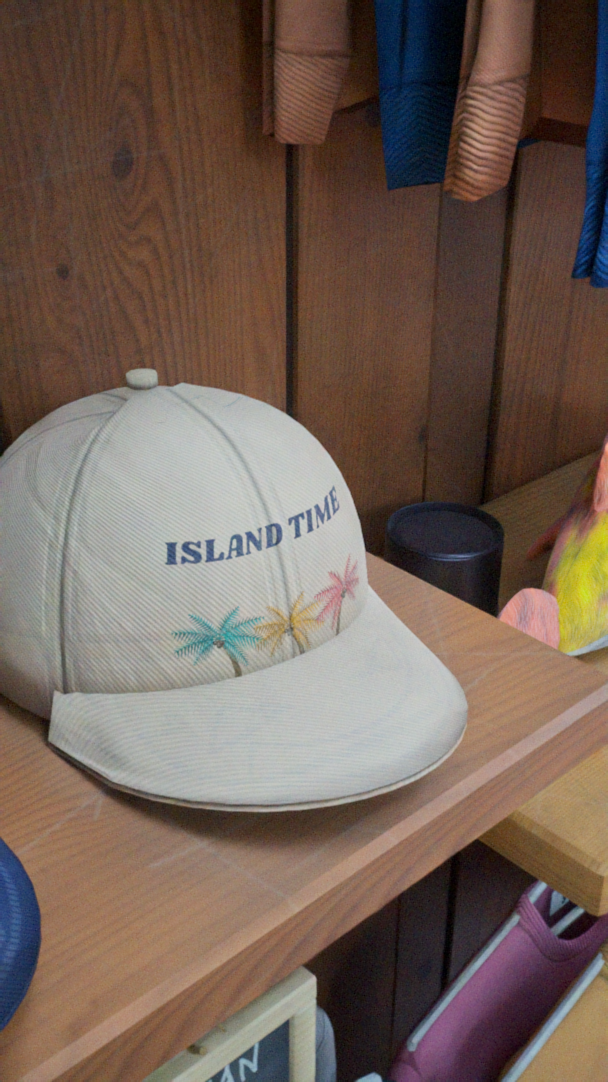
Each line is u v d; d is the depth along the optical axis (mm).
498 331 899
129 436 472
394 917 1092
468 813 481
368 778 429
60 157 594
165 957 398
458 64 579
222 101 648
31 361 624
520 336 909
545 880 635
